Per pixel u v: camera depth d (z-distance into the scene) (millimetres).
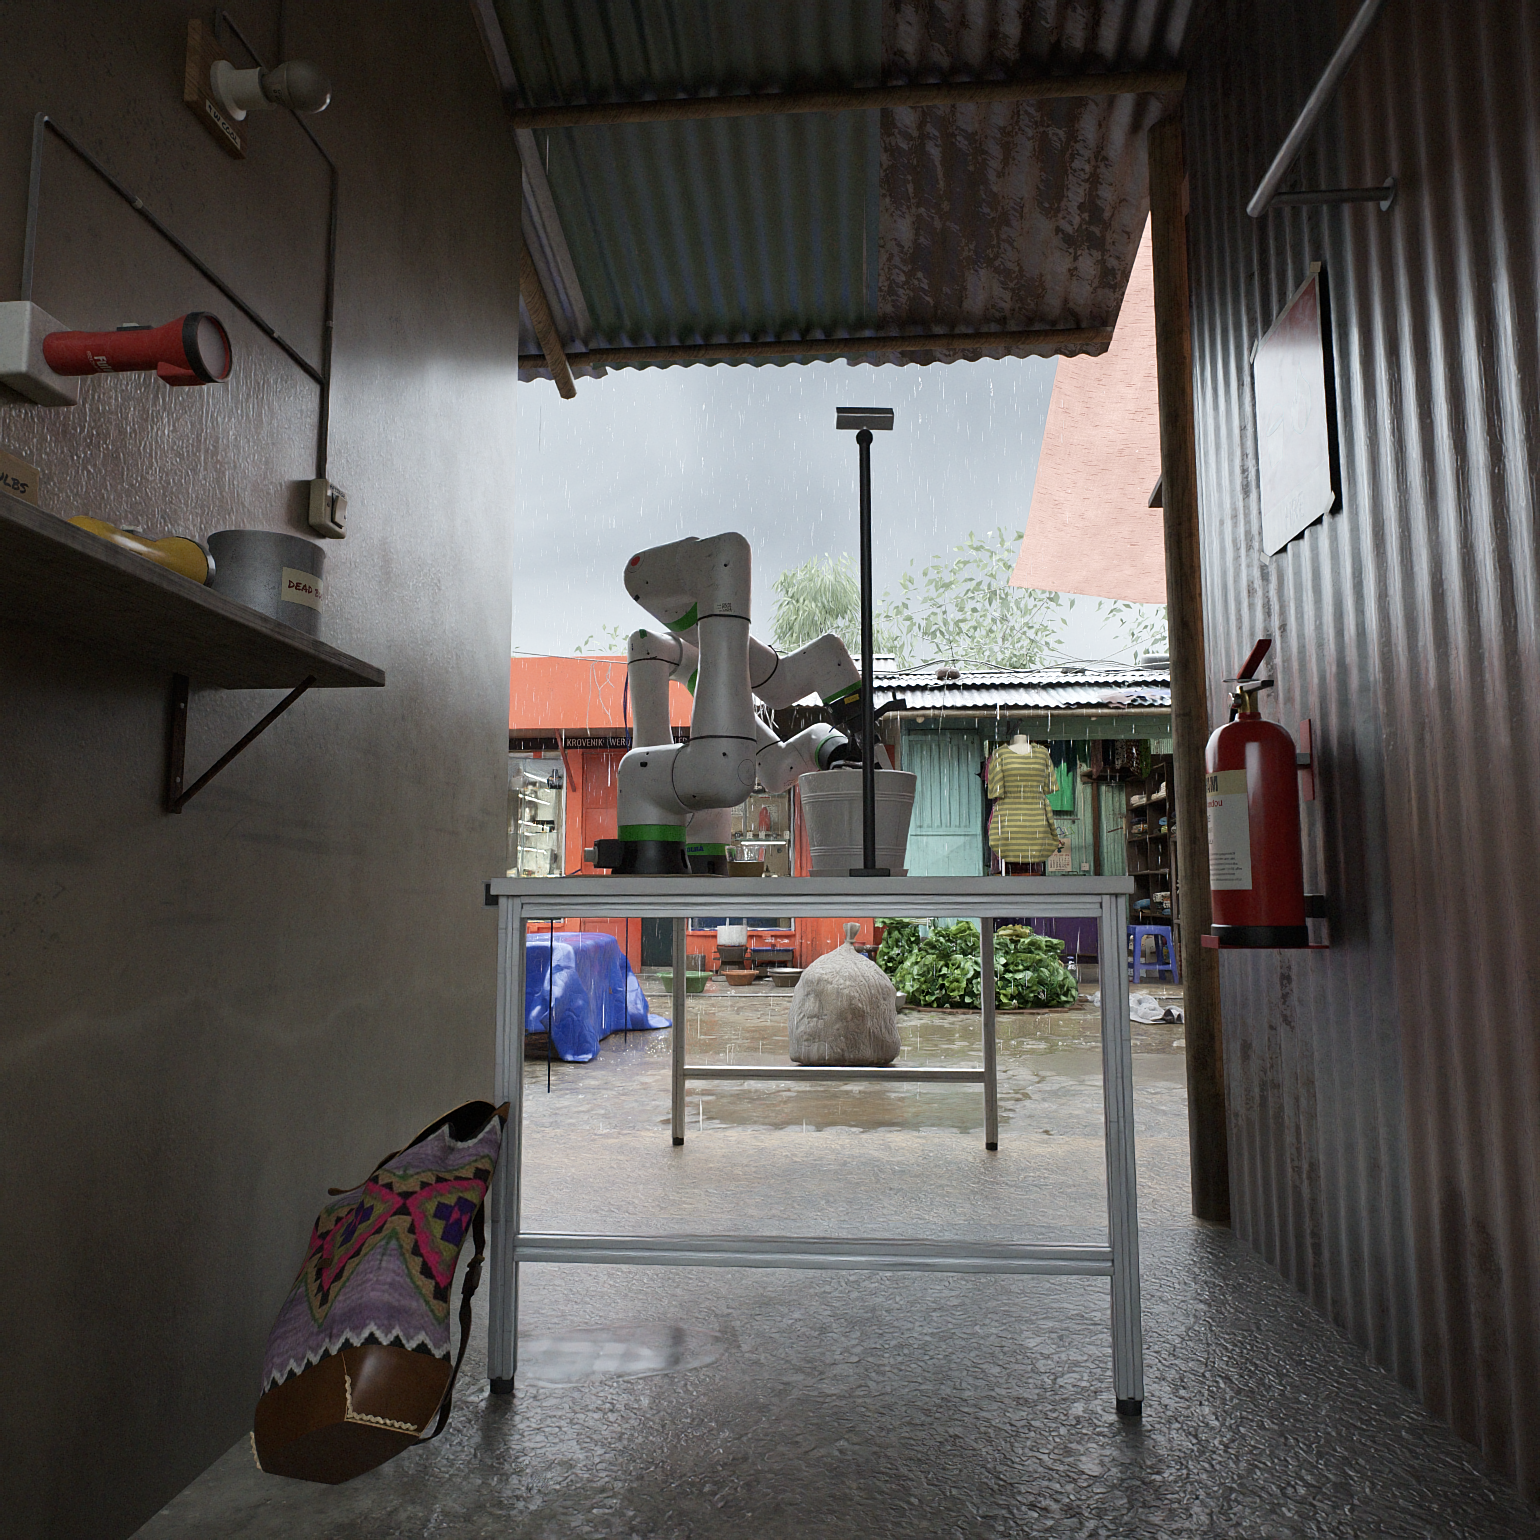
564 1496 1300
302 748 1618
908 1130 3356
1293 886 1806
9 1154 1054
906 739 8849
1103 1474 1347
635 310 3308
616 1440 1433
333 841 1710
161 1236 1281
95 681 1180
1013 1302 1914
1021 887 1575
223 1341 1402
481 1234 1569
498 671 2505
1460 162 1398
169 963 1301
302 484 1626
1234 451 2267
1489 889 1357
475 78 2394
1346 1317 1788
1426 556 1493
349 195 1788
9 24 1069
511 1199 1594
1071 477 4662
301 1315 1332
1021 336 3301
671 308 3280
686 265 3131
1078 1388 1581
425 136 2110
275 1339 1339
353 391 1795
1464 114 1392
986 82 2569
